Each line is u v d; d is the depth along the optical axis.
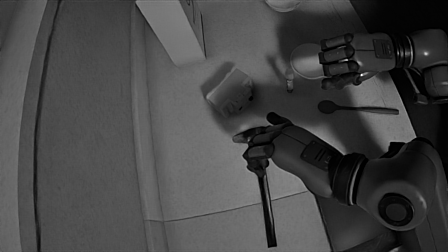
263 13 0.705
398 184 0.256
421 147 0.301
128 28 0.676
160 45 0.729
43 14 0.297
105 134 0.460
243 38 0.687
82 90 0.415
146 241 0.490
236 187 0.563
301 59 0.623
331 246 0.485
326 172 0.334
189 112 0.641
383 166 0.287
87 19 0.468
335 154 0.349
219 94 0.590
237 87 0.588
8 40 0.299
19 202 0.207
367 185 0.289
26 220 0.208
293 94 0.610
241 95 0.580
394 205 0.260
